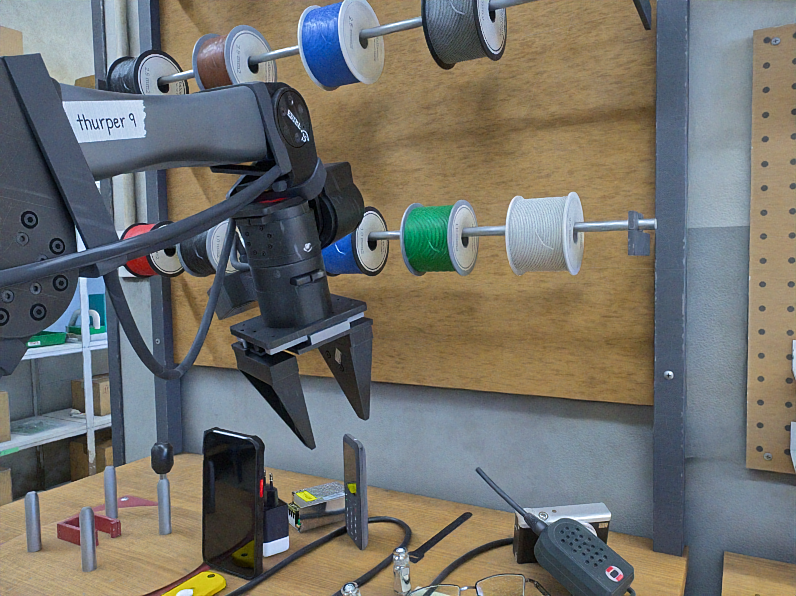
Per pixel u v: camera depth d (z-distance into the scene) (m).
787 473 0.657
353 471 0.706
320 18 0.716
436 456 0.860
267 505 0.696
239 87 0.435
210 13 0.981
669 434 0.674
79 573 0.627
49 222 0.292
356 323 0.546
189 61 1.010
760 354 0.652
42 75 0.286
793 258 0.632
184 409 1.099
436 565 0.667
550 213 0.610
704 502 0.698
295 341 0.509
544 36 0.730
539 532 0.617
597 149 0.709
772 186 0.637
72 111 0.310
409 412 0.876
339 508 0.782
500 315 0.778
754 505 0.674
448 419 0.847
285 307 0.508
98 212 0.309
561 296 0.740
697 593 0.708
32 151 0.284
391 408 0.890
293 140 0.477
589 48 0.706
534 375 0.762
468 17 0.631
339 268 0.749
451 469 0.850
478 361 0.797
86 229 0.302
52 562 0.651
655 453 0.682
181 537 0.709
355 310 0.537
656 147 0.662
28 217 0.282
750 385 0.658
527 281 0.759
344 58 0.707
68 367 3.055
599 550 0.596
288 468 0.991
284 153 0.465
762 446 0.656
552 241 0.606
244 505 0.640
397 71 0.827
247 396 1.024
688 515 0.707
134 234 0.910
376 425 0.905
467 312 0.800
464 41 0.649
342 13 0.699
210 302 0.489
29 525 0.674
